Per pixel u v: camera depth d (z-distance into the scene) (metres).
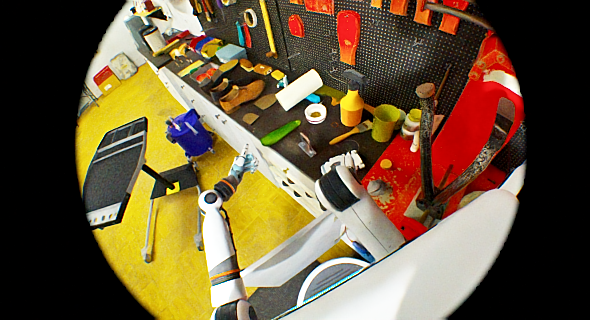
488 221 0.096
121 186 0.996
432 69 0.591
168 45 1.657
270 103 1.008
